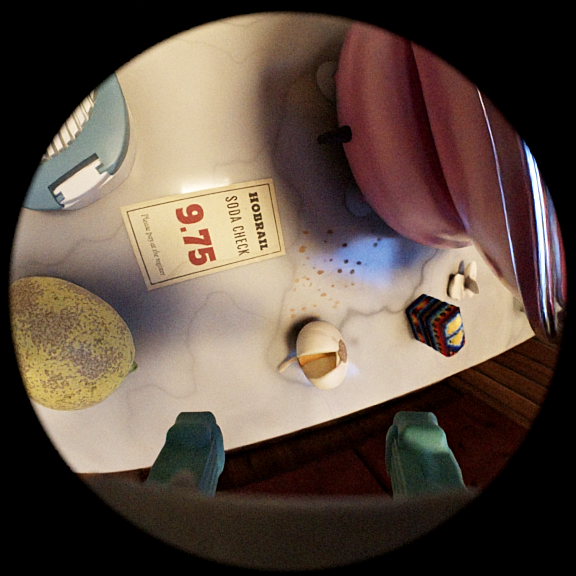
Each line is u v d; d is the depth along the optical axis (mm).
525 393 657
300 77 170
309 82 174
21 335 93
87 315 120
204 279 187
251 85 160
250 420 240
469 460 536
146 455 207
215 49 144
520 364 680
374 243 237
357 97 133
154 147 150
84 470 187
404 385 322
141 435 200
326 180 202
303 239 208
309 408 266
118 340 132
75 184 114
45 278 117
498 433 605
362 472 534
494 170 62
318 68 173
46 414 163
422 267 273
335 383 195
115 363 127
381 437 634
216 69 149
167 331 186
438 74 62
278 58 161
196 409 214
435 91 69
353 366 273
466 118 61
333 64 173
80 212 143
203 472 64
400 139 122
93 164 115
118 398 185
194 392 209
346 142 157
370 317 262
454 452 567
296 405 257
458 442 597
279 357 232
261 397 237
